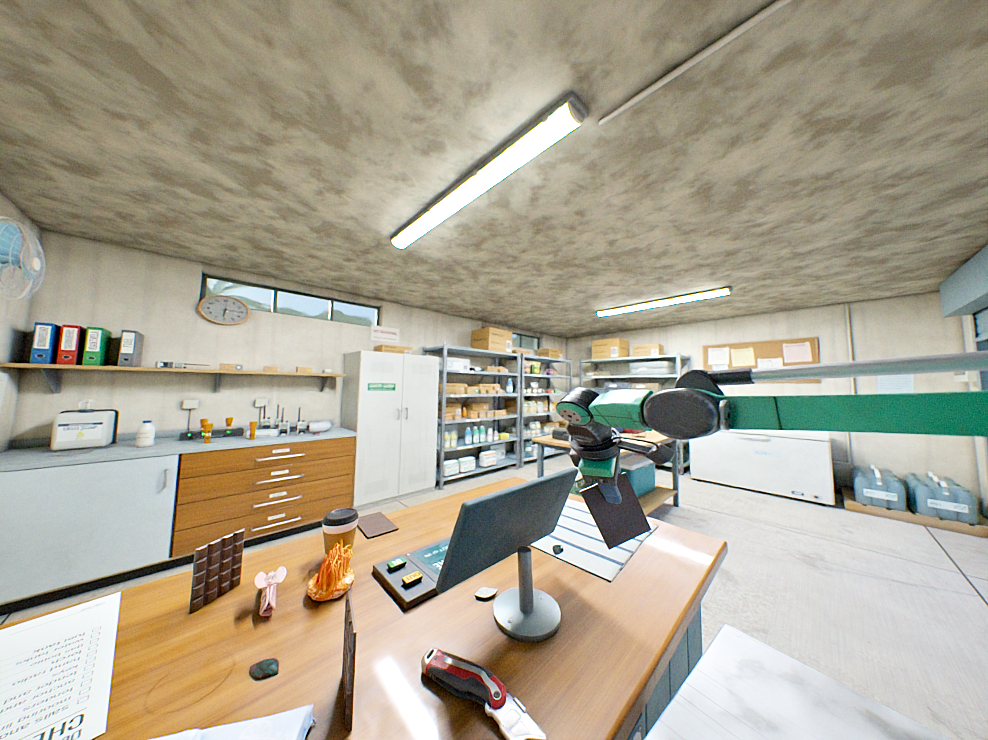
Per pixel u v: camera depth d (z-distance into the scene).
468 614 0.447
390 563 0.537
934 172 1.256
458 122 1.041
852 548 2.016
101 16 0.750
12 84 0.924
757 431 3.080
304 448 2.133
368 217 1.636
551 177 1.309
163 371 1.998
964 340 2.622
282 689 0.334
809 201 1.458
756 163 1.216
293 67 0.866
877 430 0.177
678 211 1.551
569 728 0.299
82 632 0.406
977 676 1.119
